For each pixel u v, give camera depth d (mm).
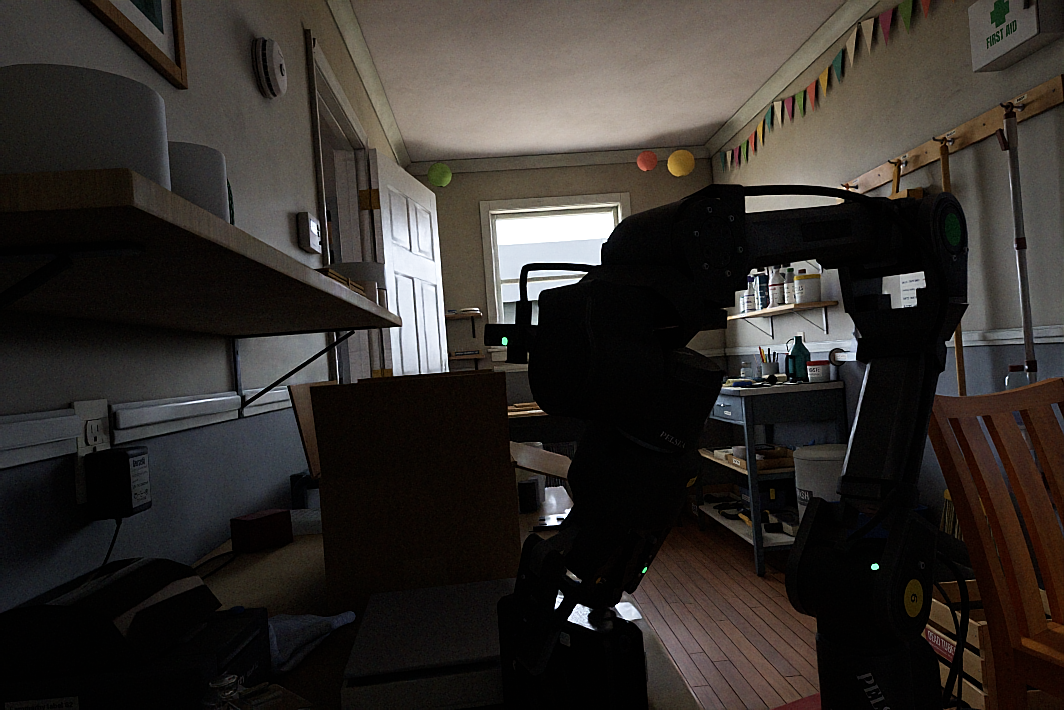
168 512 1029
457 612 659
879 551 528
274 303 827
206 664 510
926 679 541
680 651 2563
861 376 3202
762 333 4302
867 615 511
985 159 2335
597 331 377
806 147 3562
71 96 371
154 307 776
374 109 3590
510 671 524
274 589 917
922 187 2669
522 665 500
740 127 4385
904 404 566
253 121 1577
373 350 3139
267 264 558
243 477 1342
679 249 408
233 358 1324
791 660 2426
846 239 521
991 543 1424
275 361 1600
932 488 2748
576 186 4923
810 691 2204
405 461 810
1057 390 1662
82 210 348
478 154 4741
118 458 818
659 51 3340
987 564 1410
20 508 714
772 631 2680
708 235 418
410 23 2887
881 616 501
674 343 433
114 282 581
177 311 834
